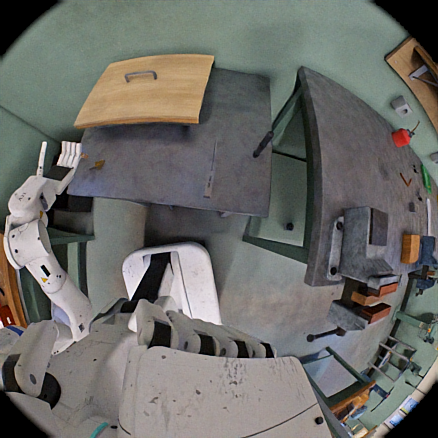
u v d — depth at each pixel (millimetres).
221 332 78
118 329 273
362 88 308
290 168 1074
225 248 1208
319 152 334
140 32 241
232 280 1206
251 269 1218
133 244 1160
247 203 438
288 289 1237
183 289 800
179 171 427
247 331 1204
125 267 789
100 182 409
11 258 121
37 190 191
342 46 184
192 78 349
